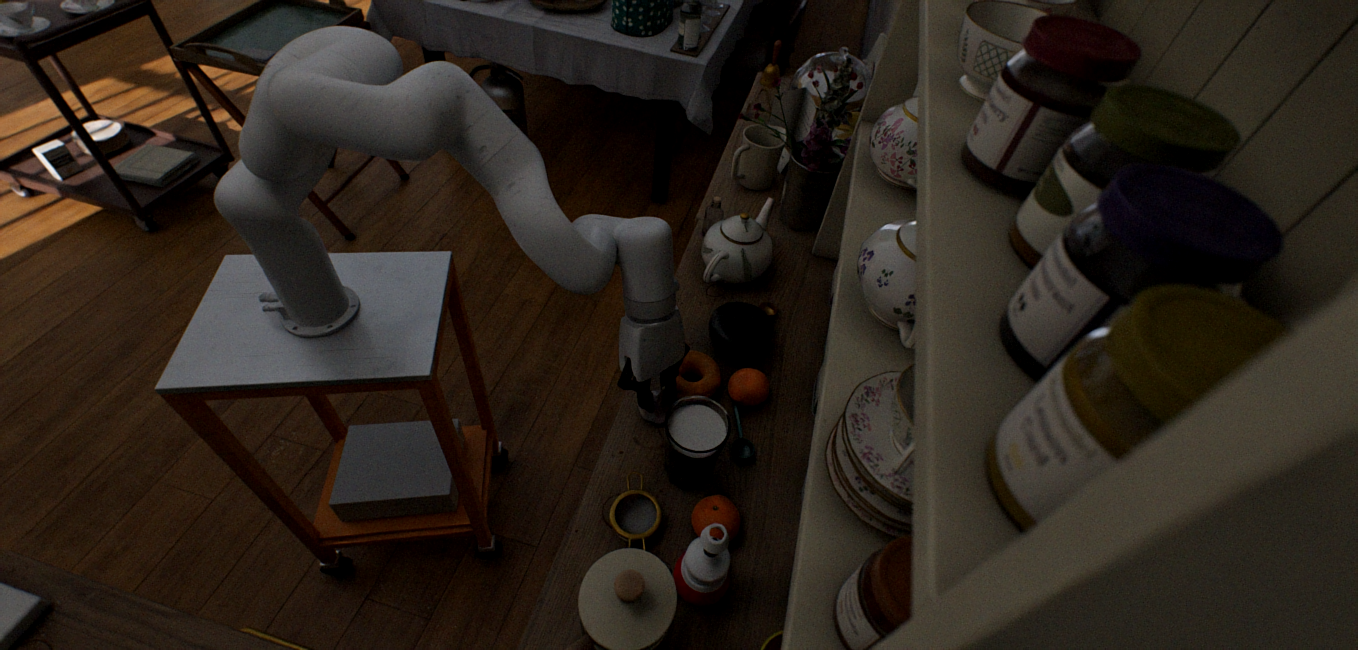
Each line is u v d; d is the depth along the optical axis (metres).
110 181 2.331
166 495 1.689
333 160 2.699
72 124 1.949
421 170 2.788
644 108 3.380
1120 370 0.209
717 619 0.802
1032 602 0.166
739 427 0.983
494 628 1.558
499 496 1.793
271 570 1.591
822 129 1.123
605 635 0.613
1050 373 0.251
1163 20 0.585
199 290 2.182
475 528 1.508
